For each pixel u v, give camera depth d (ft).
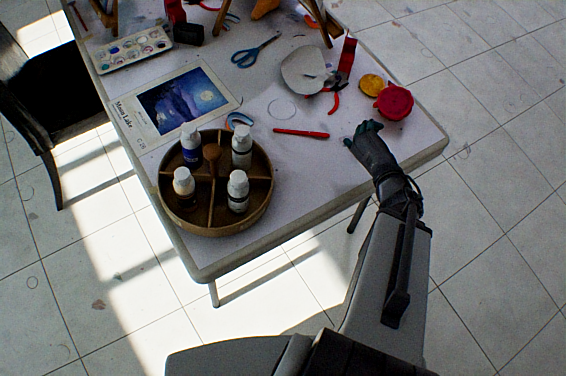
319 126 3.826
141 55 4.054
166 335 5.196
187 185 2.987
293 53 4.085
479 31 8.472
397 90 3.761
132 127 3.694
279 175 3.562
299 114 3.874
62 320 5.142
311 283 5.664
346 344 1.376
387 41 7.989
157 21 4.371
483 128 7.148
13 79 4.149
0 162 6.183
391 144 3.790
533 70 8.070
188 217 3.249
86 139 6.490
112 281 5.467
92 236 5.742
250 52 4.186
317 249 5.898
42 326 5.068
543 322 5.520
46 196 5.971
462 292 5.707
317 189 3.524
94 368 4.895
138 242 5.760
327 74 4.108
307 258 5.827
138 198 6.074
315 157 3.669
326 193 3.513
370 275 1.813
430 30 8.290
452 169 6.679
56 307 5.215
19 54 4.752
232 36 4.307
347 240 5.989
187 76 4.008
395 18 8.373
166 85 3.941
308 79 4.084
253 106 3.883
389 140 3.810
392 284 1.783
